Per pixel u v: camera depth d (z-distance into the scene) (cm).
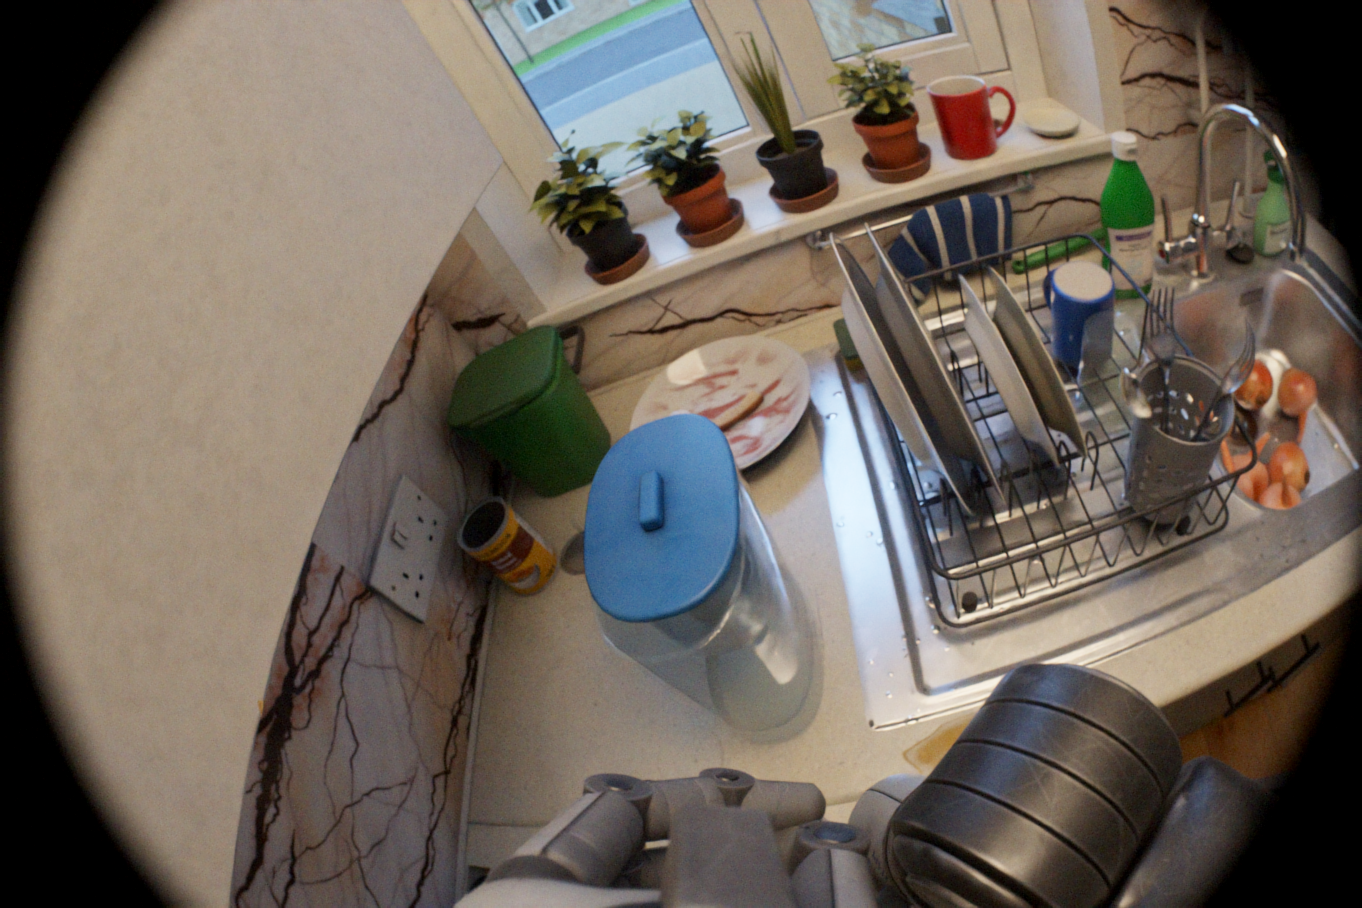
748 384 78.8
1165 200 52.9
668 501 39.5
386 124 25.8
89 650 8.5
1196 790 8.6
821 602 57.6
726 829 7.3
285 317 18.0
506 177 81.4
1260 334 60.8
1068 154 62.0
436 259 28.1
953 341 71.7
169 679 10.6
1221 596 37.8
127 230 11.5
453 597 68.8
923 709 46.3
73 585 8.6
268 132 17.8
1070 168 64.6
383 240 24.3
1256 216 52.8
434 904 46.0
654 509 38.0
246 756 11.9
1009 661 46.0
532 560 70.7
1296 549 35.0
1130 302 62.6
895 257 71.9
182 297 13.7
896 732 46.4
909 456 61.3
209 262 14.8
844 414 71.0
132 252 11.7
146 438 11.8
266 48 17.4
